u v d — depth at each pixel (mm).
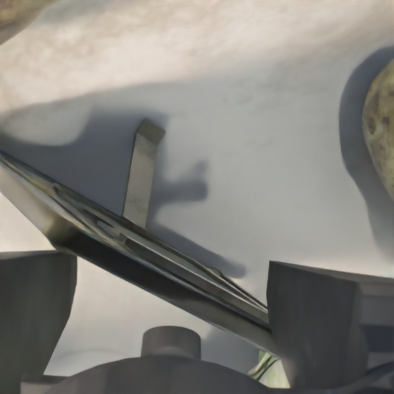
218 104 339
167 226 354
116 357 372
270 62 339
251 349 395
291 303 210
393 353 153
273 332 226
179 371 134
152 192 345
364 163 374
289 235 376
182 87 331
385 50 355
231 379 136
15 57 305
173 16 318
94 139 328
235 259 372
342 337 174
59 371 365
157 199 347
